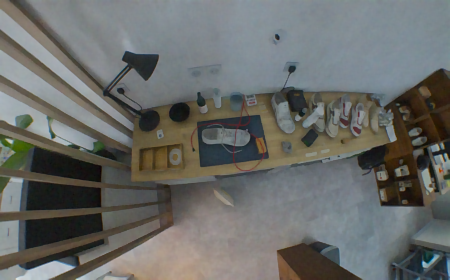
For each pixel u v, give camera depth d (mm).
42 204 367
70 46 391
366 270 1234
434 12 279
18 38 240
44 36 282
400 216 1441
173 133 950
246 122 973
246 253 1424
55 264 1146
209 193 1638
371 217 1485
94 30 382
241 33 569
